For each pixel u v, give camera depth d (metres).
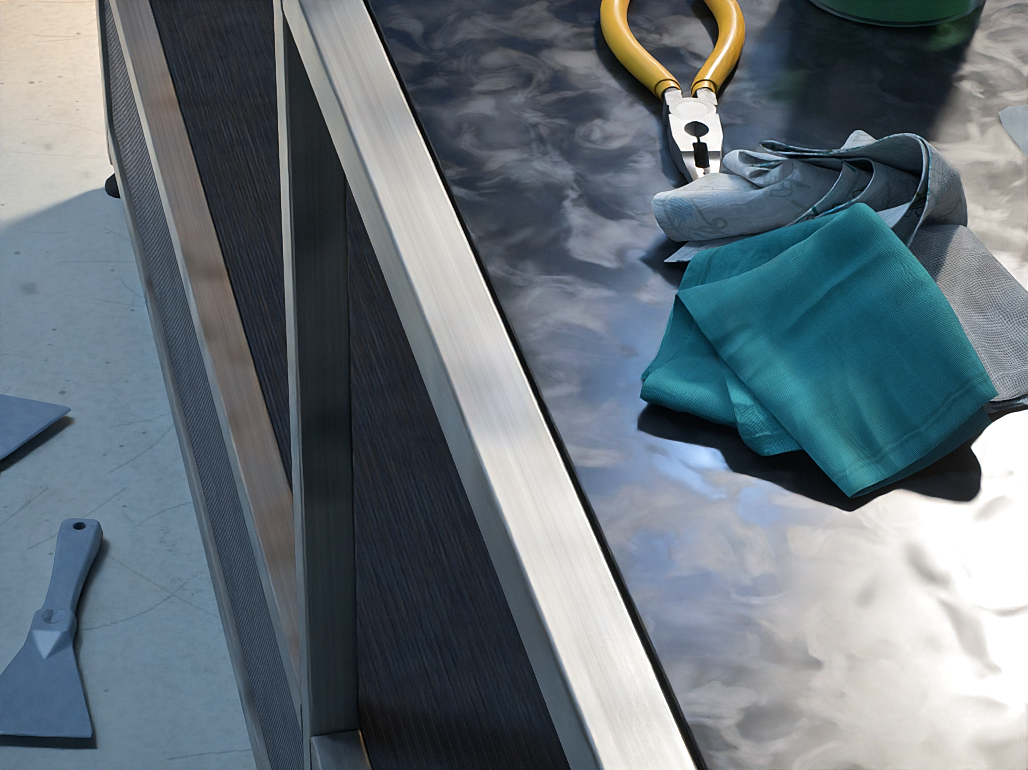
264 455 1.788
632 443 0.951
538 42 1.205
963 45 1.209
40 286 2.549
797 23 1.224
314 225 1.367
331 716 1.556
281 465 1.779
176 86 2.215
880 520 0.916
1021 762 0.816
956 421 0.937
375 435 1.809
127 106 2.432
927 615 0.874
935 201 0.988
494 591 1.673
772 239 1.002
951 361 0.941
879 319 0.953
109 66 2.596
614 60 1.192
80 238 2.622
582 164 1.115
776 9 1.236
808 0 1.244
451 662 1.616
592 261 1.052
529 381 0.992
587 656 0.855
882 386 0.945
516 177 1.105
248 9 2.331
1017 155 1.126
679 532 0.909
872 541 0.906
